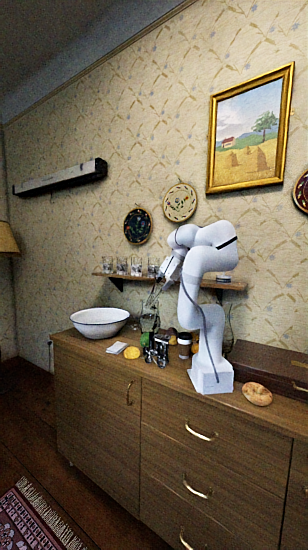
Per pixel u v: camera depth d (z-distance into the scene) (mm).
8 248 1693
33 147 1755
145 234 1215
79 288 1615
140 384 784
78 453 1054
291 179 835
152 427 777
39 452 1290
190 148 1041
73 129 1476
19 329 2218
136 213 1242
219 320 656
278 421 541
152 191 1182
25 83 1659
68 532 921
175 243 770
